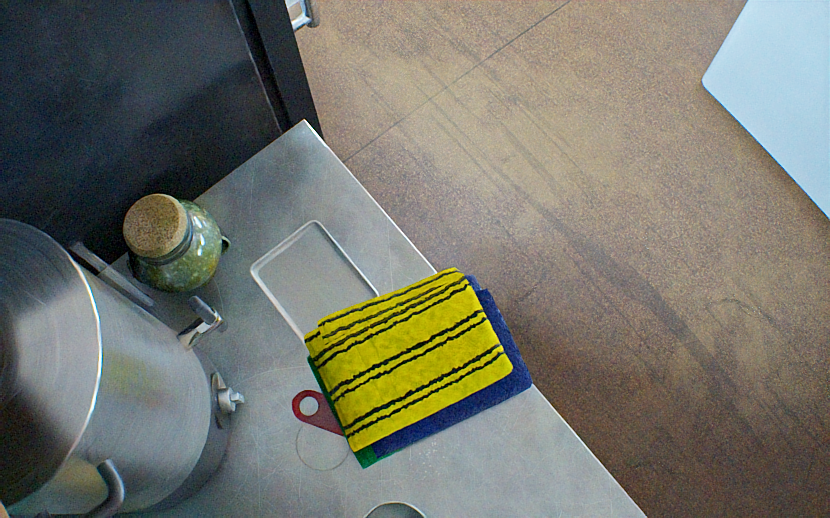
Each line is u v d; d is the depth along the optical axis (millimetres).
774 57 1658
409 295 906
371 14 2115
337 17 2115
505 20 2100
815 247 1873
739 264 1864
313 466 867
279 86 1033
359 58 2069
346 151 1982
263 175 982
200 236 829
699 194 1925
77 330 511
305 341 892
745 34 1695
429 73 2049
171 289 839
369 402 840
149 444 631
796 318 1816
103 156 880
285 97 1066
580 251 1884
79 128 809
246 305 929
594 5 2113
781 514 1667
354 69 2059
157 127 913
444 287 887
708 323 1819
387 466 866
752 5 1608
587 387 1780
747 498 1683
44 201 862
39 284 519
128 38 753
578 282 1860
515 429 876
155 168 980
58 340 506
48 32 665
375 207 964
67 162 839
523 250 1888
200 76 893
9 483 478
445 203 1931
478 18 2103
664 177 1941
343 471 865
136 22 743
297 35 2099
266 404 891
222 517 850
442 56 2066
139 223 787
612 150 1968
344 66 2063
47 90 725
